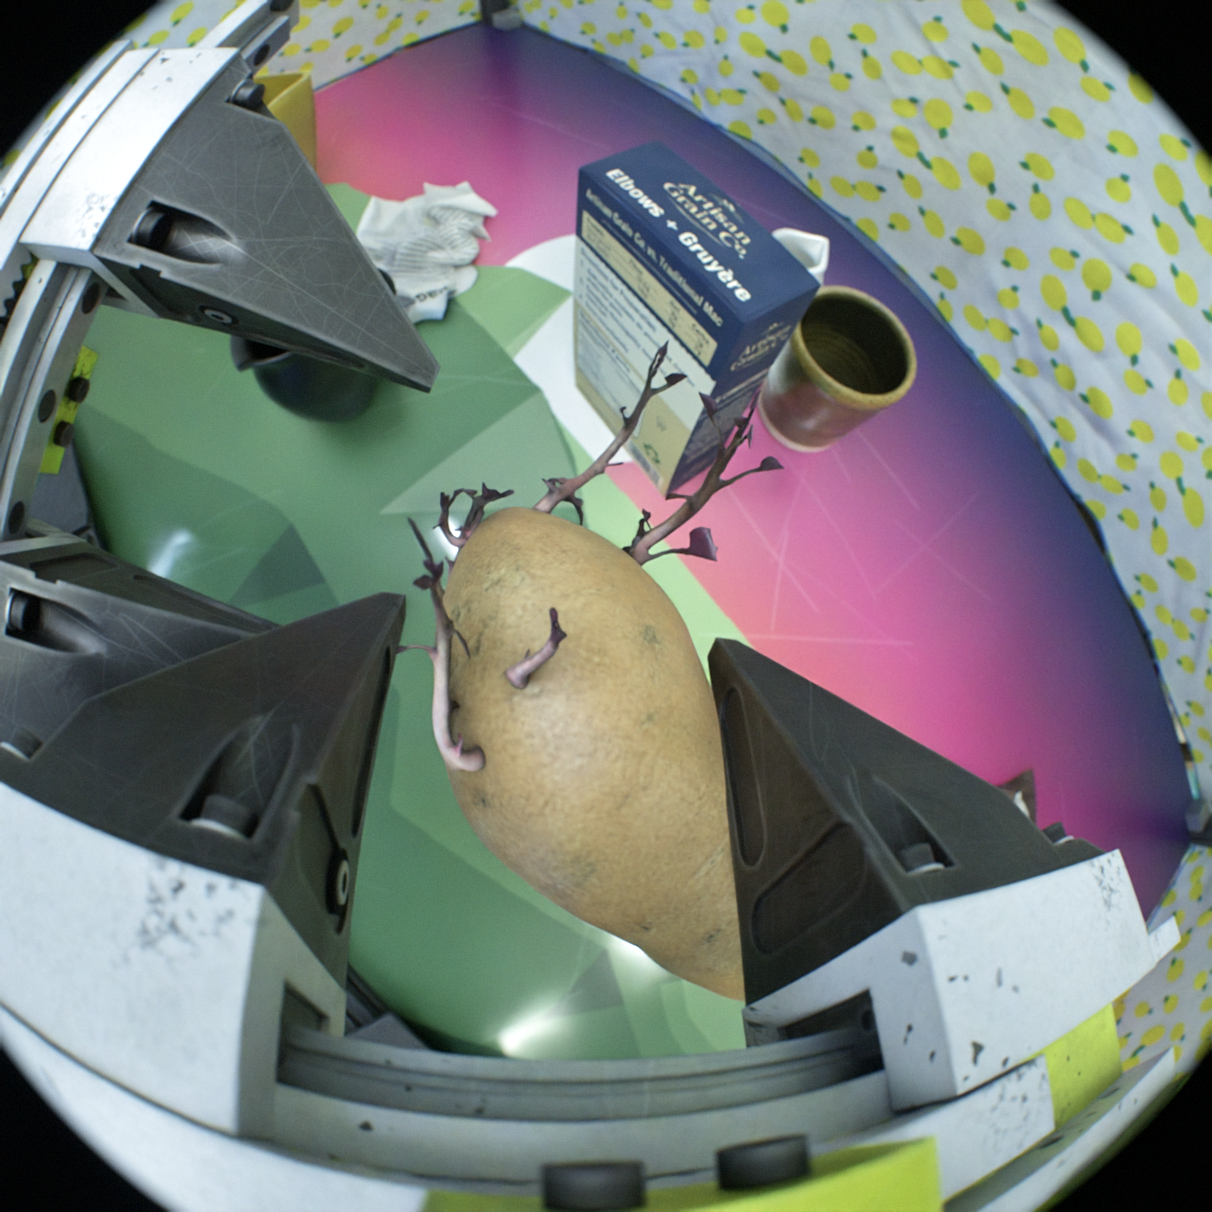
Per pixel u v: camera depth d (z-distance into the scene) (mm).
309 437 393
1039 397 396
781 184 449
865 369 356
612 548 107
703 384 246
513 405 403
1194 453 263
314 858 50
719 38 348
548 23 461
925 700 388
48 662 58
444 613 78
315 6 318
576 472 398
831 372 387
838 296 314
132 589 72
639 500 397
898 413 418
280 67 383
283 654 68
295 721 56
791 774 71
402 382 92
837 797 62
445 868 358
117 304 74
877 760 72
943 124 276
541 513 114
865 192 399
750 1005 66
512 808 84
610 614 93
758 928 72
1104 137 161
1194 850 375
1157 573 357
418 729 370
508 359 408
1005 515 412
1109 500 387
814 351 375
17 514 62
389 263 400
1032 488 418
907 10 195
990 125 241
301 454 391
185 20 205
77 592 60
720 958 89
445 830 362
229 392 396
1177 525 315
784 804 72
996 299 363
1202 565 298
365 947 346
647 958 356
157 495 382
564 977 351
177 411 392
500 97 455
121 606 66
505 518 109
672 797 85
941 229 365
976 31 172
